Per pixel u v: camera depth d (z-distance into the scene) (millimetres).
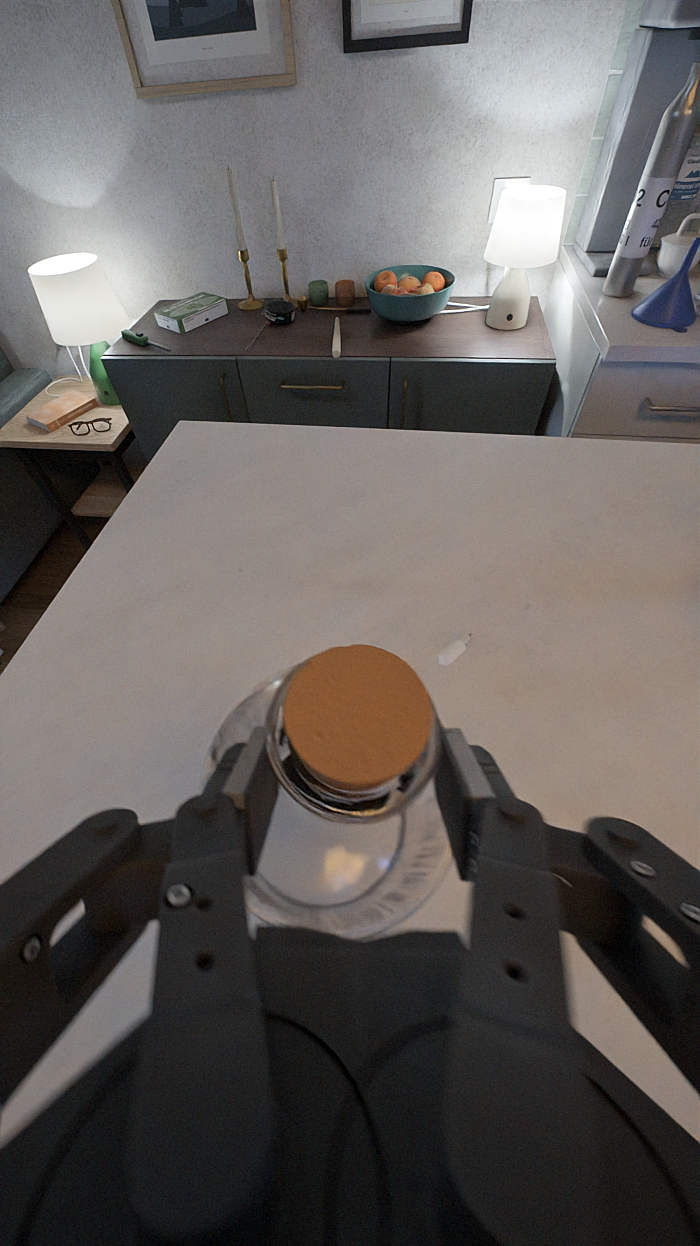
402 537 601
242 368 1167
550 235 987
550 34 913
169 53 1008
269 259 1314
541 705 446
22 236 1364
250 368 1163
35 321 1569
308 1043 51
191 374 1202
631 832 82
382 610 530
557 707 444
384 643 502
